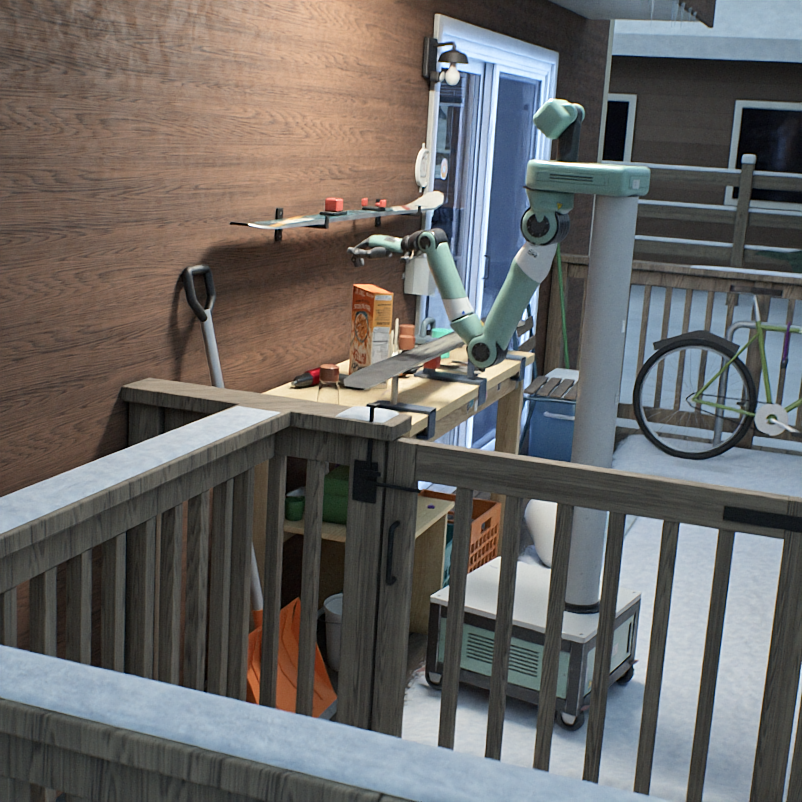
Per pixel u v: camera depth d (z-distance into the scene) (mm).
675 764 3475
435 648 3795
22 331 2758
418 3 4773
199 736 1395
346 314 4504
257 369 3883
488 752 3021
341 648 3107
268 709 1465
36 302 2791
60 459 2957
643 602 4675
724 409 6893
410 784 1318
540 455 6700
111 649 2493
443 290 3789
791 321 7000
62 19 2746
